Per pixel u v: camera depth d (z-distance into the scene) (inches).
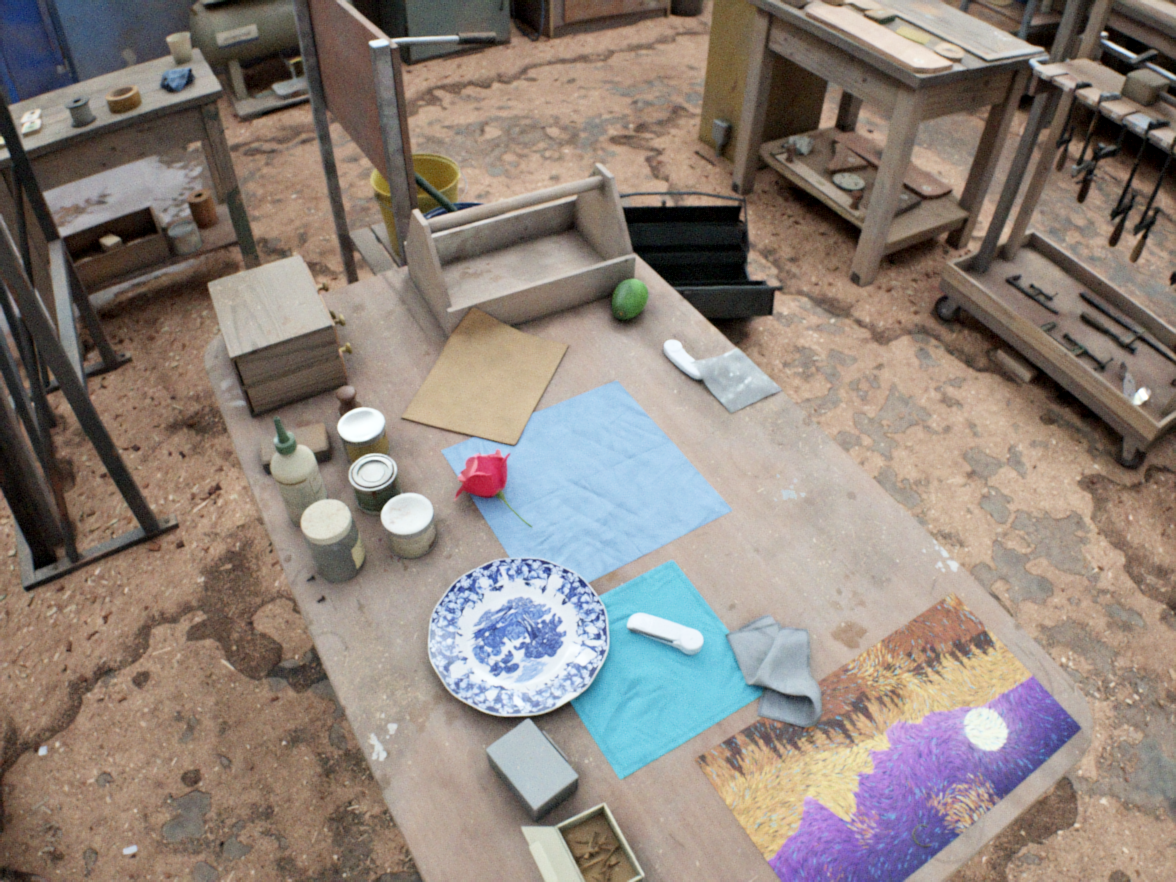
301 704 73.88
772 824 39.27
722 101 136.05
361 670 44.33
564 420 57.29
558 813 39.51
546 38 178.04
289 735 71.79
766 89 120.08
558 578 47.71
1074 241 131.02
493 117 151.62
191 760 69.55
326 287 60.17
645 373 60.73
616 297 63.34
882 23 102.86
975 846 38.36
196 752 70.09
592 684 44.23
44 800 65.62
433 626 45.31
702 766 41.27
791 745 42.07
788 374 105.49
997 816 39.37
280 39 148.50
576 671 43.86
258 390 55.40
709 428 57.19
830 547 50.70
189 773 68.73
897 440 98.28
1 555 82.25
